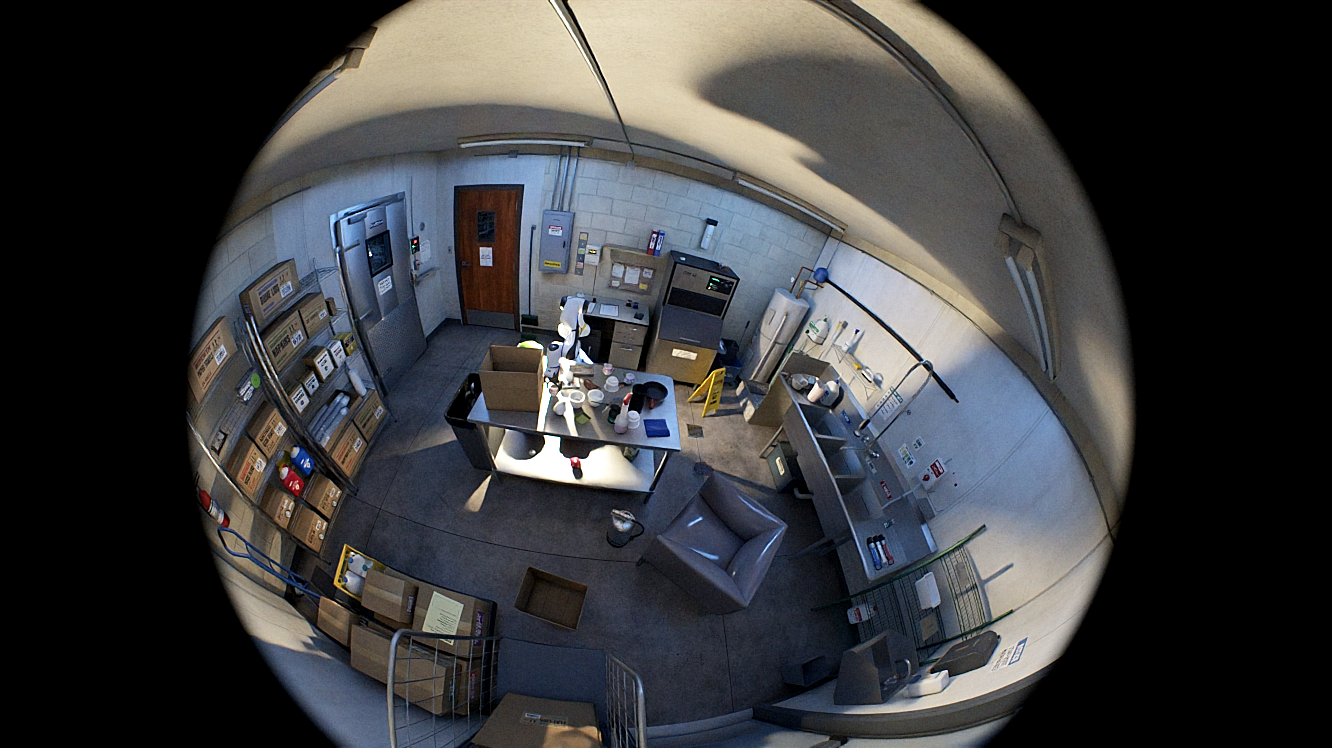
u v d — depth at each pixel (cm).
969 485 113.8
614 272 328.4
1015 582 49.0
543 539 191.0
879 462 200.1
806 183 118.9
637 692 45.4
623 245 306.3
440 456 209.2
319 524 94.3
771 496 276.0
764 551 155.8
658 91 51.6
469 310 342.6
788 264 325.6
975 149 10.9
